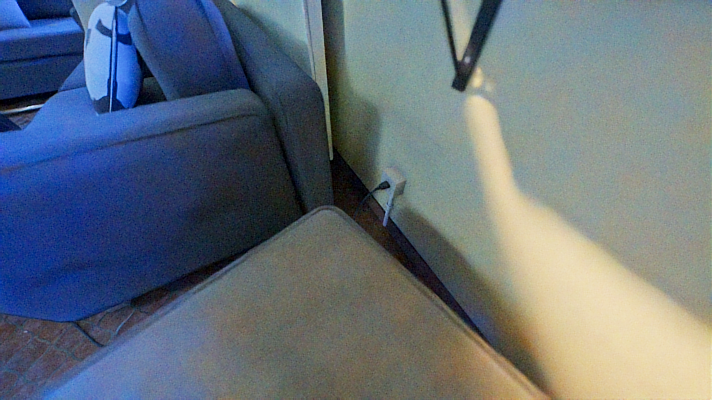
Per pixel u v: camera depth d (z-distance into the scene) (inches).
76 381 10.07
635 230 9.84
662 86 7.77
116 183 15.40
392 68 20.49
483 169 15.86
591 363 13.93
